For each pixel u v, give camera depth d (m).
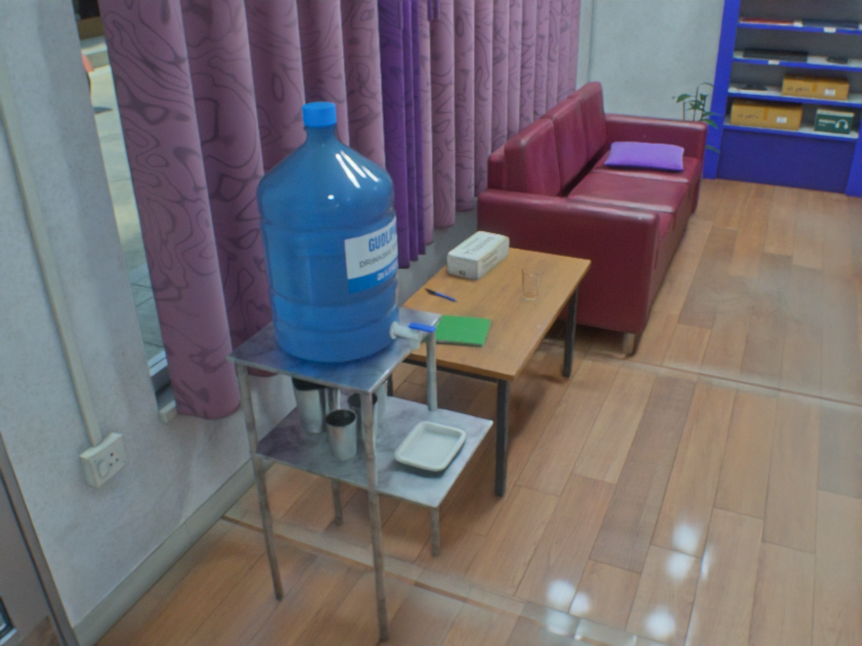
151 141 1.546
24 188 1.421
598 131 3.805
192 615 1.897
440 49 2.632
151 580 1.975
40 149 1.451
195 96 1.689
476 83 3.026
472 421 1.807
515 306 2.364
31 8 1.373
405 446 1.703
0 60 1.324
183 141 1.558
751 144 4.685
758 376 2.818
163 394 1.966
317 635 1.841
